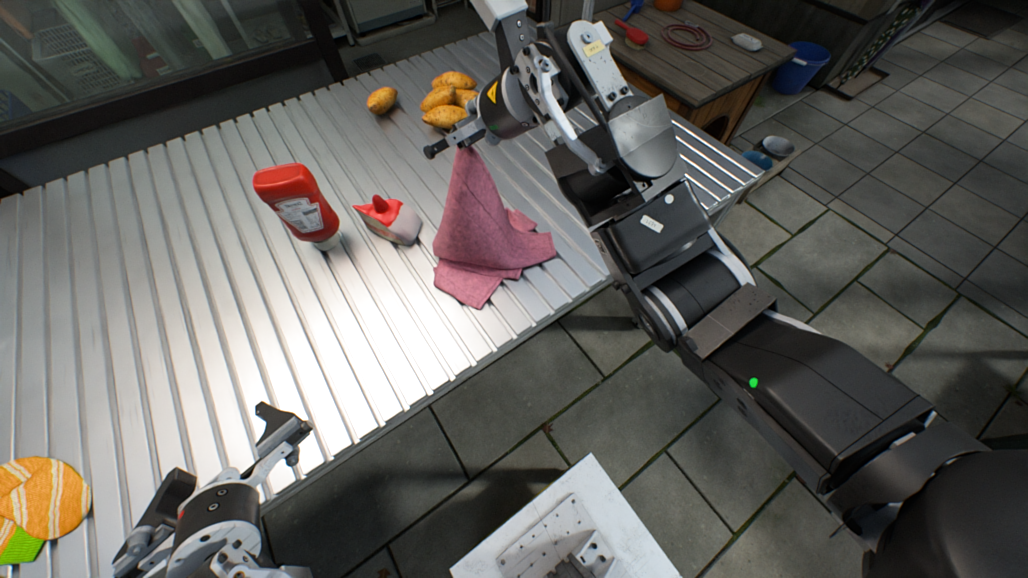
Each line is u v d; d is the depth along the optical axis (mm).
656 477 1198
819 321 1487
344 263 664
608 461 1224
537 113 303
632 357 1412
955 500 147
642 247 274
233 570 235
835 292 1558
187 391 545
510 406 1320
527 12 2412
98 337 592
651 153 261
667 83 1282
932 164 1965
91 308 619
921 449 166
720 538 1112
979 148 2029
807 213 1790
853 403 190
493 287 631
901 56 2531
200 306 620
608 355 1419
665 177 269
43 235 707
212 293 634
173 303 623
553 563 700
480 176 495
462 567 705
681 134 848
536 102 291
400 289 649
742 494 1172
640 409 1311
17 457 505
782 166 1760
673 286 293
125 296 633
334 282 643
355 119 886
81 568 436
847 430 184
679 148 823
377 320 604
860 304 1526
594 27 266
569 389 1350
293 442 353
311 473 496
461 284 629
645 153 259
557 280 643
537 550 710
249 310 615
